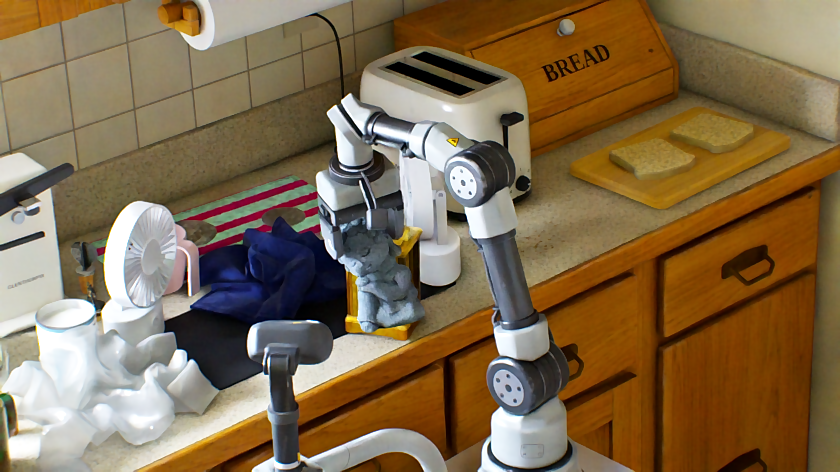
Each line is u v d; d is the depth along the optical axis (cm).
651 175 319.2
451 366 290.7
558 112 334.0
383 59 322.1
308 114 336.8
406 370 280.3
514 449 250.2
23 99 301.3
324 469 226.5
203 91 322.8
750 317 333.4
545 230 309.5
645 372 323.1
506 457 251.3
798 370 347.4
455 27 335.2
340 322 286.2
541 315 248.5
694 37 350.1
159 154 319.1
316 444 276.3
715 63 347.9
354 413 279.3
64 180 308.8
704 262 320.7
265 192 324.4
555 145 335.5
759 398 342.3
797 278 340.6
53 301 292.4
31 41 299.2
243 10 291.6
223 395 270.3
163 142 319.6
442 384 289.3
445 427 292.8
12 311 288.8
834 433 357.8
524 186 315.3
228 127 326.5
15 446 261.3
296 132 336.3
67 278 301.8
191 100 321.8
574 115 336.2
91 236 313.9
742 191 318.8
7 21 257.0
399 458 288.1
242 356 278.8
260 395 269.9
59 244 311.9
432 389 288.2
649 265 315.3
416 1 346.9
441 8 343.3
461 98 307.2
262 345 221.2
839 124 332.7
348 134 252.4
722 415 336.8
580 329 305.7
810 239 337.7
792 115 338.3
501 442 251.1
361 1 338.8
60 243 312.2
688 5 351.6
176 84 318.9
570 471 252.4
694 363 327.3
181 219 316.9
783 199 331.9
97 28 306.0
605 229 309.0
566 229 309.6
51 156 307.7
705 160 325.2
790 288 338.4
